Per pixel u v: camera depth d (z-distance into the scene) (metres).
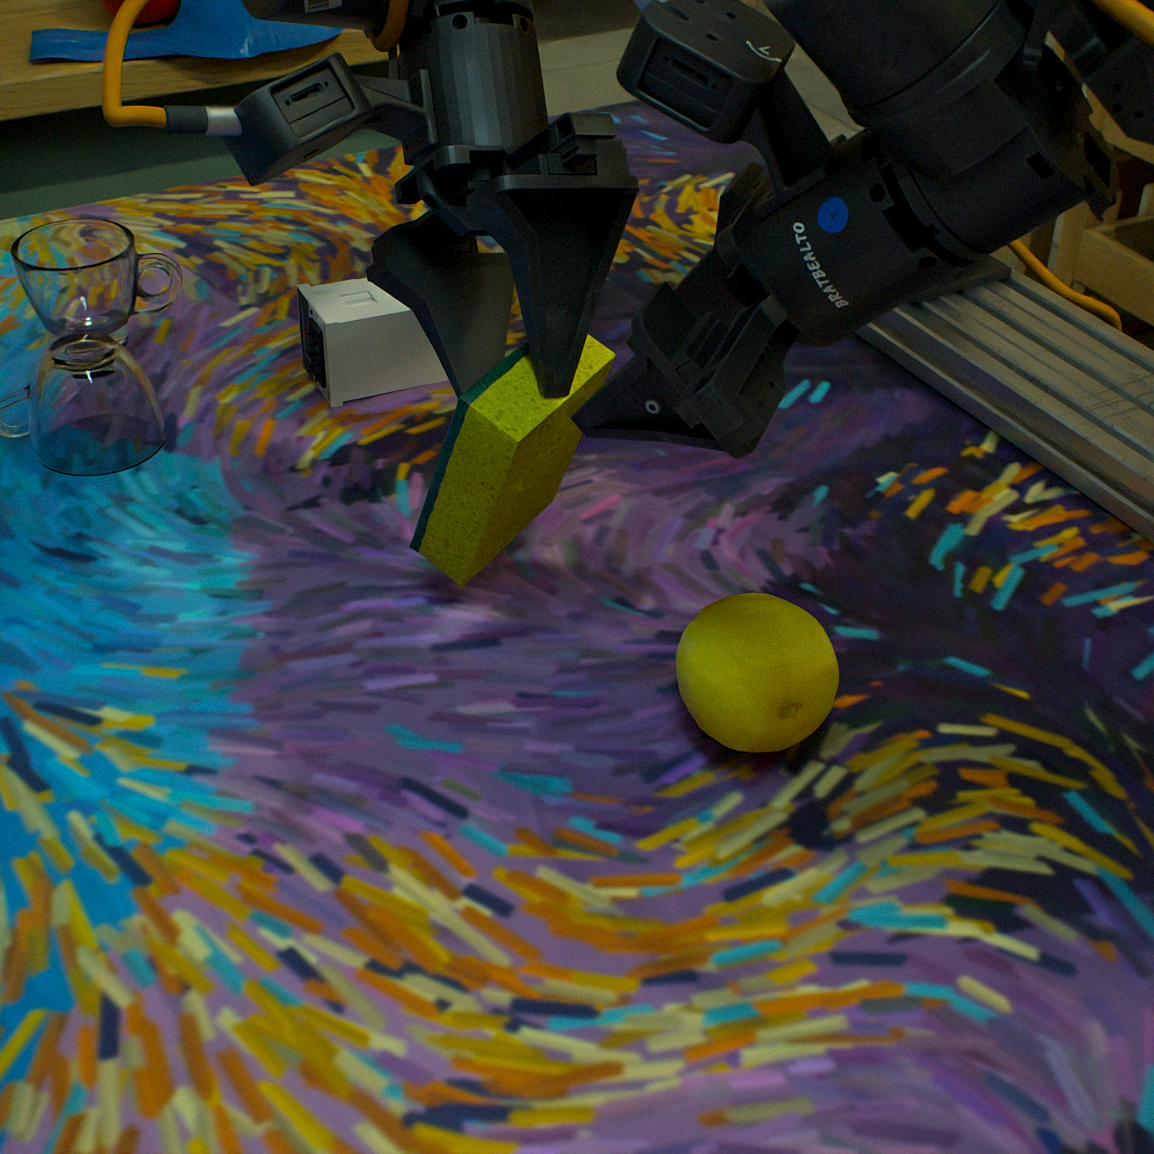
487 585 0.721
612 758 0.631
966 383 0.843
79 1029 0.526
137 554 0.738
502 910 0.568
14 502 0.771
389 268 0.690
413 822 0.603
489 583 0.722
